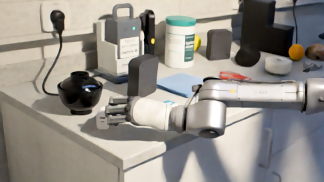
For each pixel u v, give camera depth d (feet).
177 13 5.431
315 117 5.693
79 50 4.709
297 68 5.656
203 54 5.824
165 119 3.313
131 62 4.028
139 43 4.626
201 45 6.185
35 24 4.031
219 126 3.290
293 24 8.184
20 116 3.983
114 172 3.275
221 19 6.463
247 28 6.235
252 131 4.513
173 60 5.110
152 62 4.177
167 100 4.192
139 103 3.263
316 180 6.381
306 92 3.363
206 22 6.217
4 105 4.128
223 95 3.383
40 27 4.077
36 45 4.309
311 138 5.788
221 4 6.052
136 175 3.323
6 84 4.123
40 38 4.108
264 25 6.113
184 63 5.143
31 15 3.977
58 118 3.610
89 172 3.491
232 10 6.284
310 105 3.358
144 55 4.180
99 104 3.958
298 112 5.247
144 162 3.352
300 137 5.501
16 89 4.087
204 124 3.263
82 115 3.703
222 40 5.555
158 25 5.509
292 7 7.978
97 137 3.372
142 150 3.255
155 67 4.252
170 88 4.392
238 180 4.575
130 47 4.544
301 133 5.490
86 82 3.609
